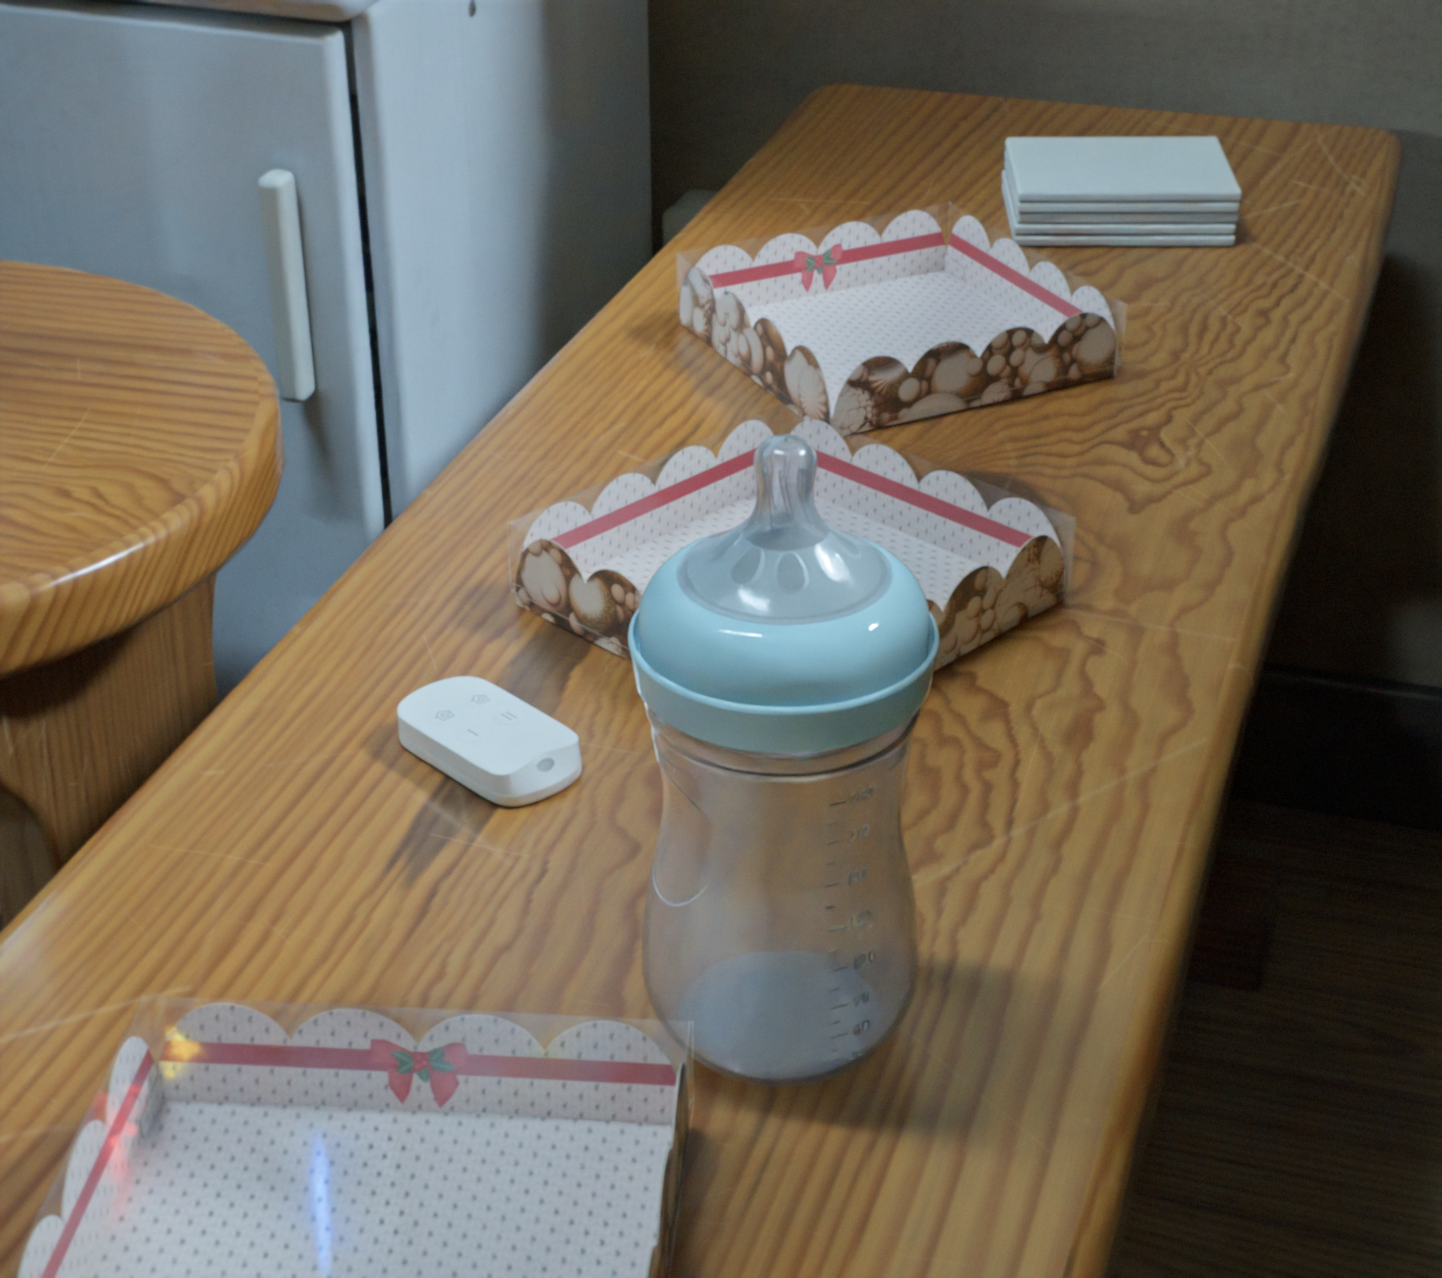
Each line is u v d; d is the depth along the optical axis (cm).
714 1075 62.7
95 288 103.0
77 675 89.7
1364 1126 125.2
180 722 99.3
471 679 77.4
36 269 104.7
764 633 55.4
